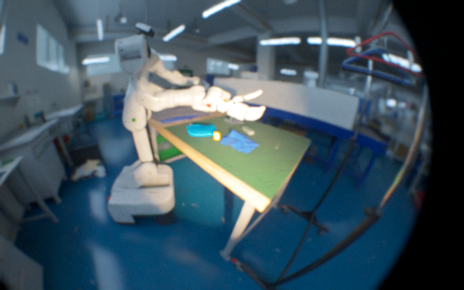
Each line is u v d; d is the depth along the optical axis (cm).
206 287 56.0
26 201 75.6
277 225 95.9
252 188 45.1
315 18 233.9
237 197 135.9
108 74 597.8
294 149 71.2
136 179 96.6
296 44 533.3
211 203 130.3
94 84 571.7
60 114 171.3
